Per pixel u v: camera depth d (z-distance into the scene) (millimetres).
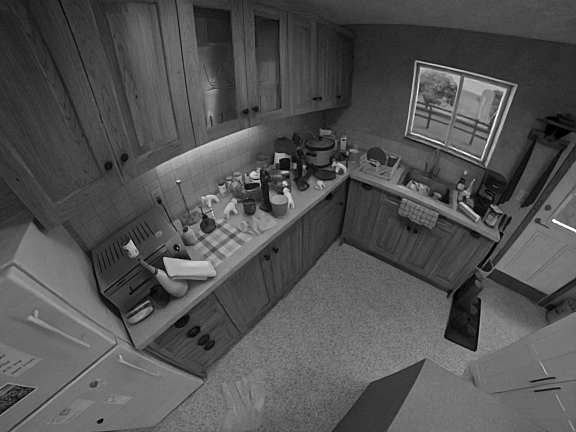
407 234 1663
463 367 1086
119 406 540
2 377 199
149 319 694
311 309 1716
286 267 1526
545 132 819
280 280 1530
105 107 449
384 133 1869
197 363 1040
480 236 1178
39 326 273
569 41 480
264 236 1120
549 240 1078
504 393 676
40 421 270
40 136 316
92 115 424
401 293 1775
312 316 1661
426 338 1372
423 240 1578
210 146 1247
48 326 273
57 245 471
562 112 688
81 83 351
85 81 358
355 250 2245
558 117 684
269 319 1640
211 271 873
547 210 1017
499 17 562
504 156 1144
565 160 785
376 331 1504
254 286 1262
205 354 1081
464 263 1376
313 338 1500
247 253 1025
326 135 1979
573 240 917
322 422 954
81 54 312
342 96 1713
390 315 1608
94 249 738
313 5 971
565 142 737
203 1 492
